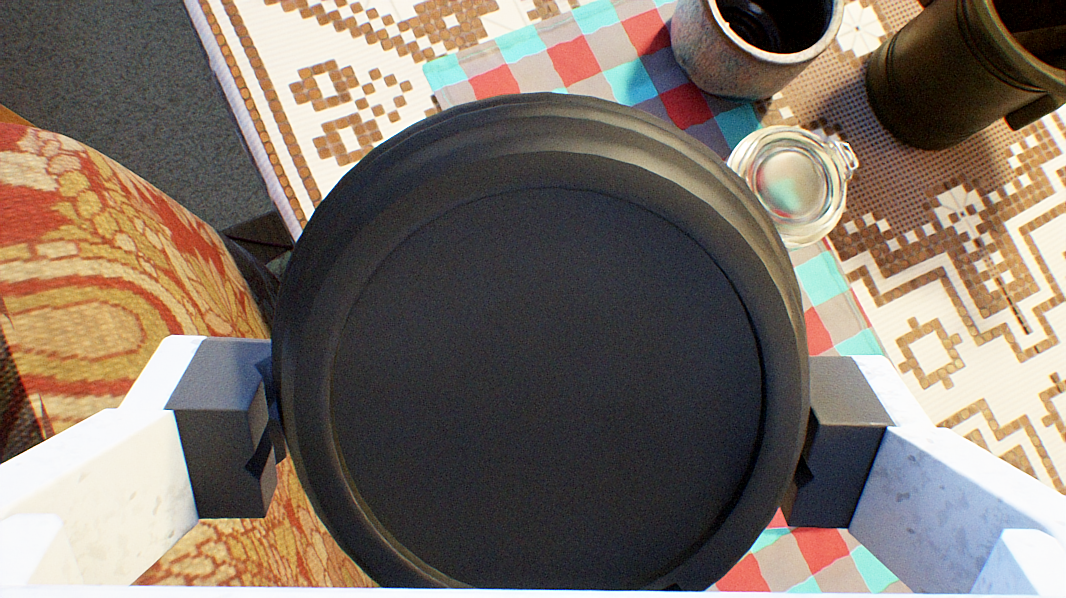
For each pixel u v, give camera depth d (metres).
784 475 0.087
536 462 0.088
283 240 0.748
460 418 0.087
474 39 0.488
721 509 0.090
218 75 0.462
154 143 1.187
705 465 0.089
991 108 0.464
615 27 0.505
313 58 0.464
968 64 0.444
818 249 0.500
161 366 0.096
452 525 0.090
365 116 0.464
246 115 0.453
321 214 0.089
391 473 0.088
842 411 0.097
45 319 0.282
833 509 0.102
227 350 0.100
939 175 0.528
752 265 0.083
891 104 0.509
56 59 1.186
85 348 0.286
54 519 0.073
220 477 0.095
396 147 0.087
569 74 0.493
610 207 0.083
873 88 0.519
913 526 0.094
